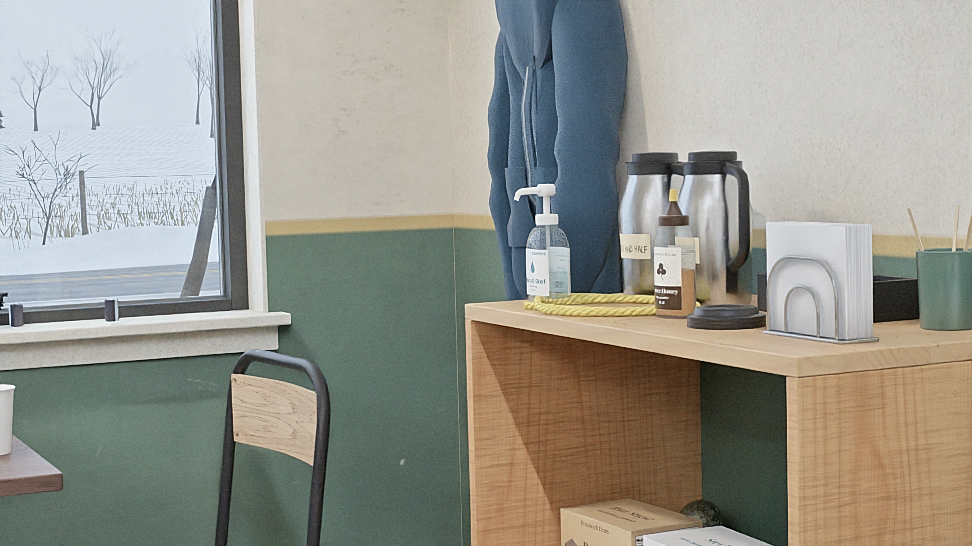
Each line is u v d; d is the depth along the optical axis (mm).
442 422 3415
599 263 2714
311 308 3280
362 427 3338
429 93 3367
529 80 2804
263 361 2865
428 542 3414
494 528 2443
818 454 1725
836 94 2264
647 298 2345
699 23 2556
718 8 2507
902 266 2160
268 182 3229
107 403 3113
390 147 3336
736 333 1940
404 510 3387
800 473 1717
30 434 3053
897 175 2159
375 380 3346
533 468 2466
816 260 1834
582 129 2689
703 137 2563
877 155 2193
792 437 1722
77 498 3096
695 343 1878
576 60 2693
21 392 3042
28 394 3048
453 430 3426
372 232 3328
